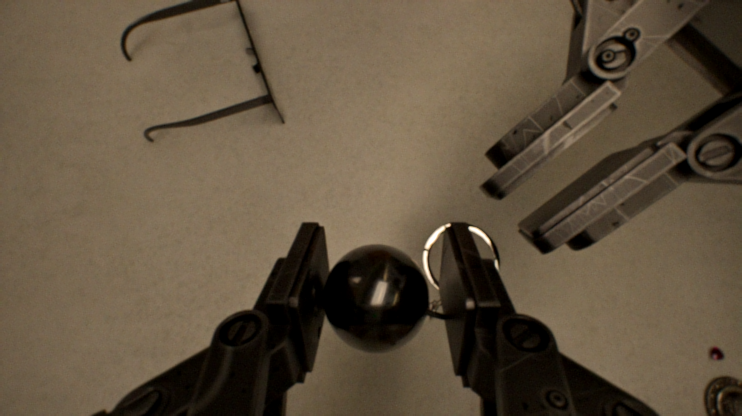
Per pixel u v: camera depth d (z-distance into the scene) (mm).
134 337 286
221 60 346
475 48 364
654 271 320
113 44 344
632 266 320
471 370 81
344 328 96
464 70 358
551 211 95
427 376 290
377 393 285
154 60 343
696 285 319
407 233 317
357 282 95
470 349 81
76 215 305
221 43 351
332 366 288
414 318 96
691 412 294
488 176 333
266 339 71
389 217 319
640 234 327
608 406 61
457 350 88
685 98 363
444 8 373
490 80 356
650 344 305
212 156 324
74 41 343
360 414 281
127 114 329
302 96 342
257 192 318
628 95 361
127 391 277
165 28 351
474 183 331
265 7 363
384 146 334
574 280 315
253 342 70
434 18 370
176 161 321
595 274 317
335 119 338
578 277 315
